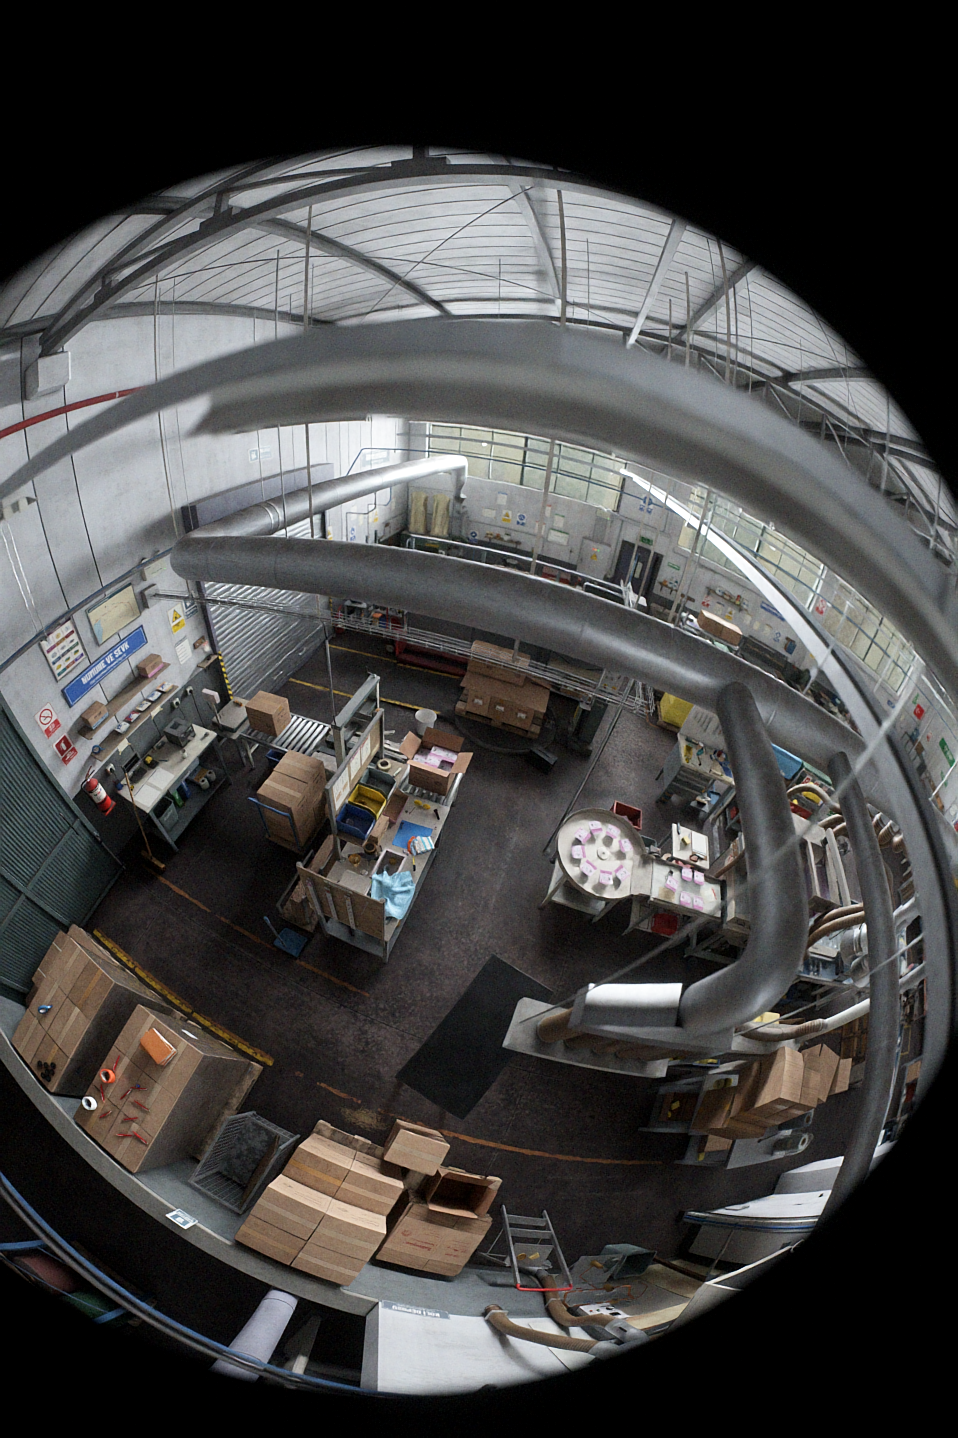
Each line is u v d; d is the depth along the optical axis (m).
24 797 2.573
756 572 0.975
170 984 3.264
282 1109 2.585
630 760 5.355
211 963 3.468
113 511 2.518
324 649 6.941
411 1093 2.751
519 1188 2.020
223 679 4.937
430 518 8.126
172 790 3.926
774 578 1.051
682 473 0.217
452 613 1.694
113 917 3.650
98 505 2.337
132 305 1.029
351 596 1.850
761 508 0.169
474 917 3.899
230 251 0.777
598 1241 1.371
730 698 1.238
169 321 1.531
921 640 0.102
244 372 0.284
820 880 2.183
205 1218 1.195
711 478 0.181
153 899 3.857
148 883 3.977
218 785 4.690
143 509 2.812
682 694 1.443
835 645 0.662
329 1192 1.588
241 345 2.434
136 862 4.137
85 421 0.359
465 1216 1.548
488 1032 2.507
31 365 0.771
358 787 3.281
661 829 4.558
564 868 3.320
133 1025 2.008
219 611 4.423
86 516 2.285
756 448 0.152
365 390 0.259
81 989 2.092
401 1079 2.282
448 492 7.495
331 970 3.521
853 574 0.139
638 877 3.248
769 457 0.149
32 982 2.741
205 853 4.287
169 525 3.202
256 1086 2.709
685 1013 0.856
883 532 0.100
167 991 3.211
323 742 5.447
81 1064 1.825
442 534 7.858
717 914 2.881
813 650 0.637
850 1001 2.242
